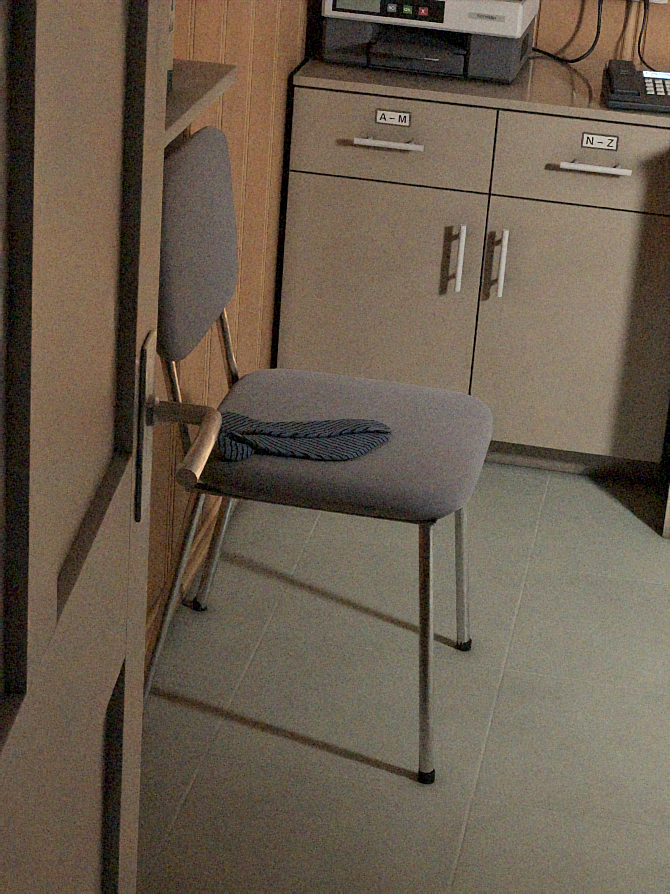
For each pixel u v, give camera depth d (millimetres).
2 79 1123
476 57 3973
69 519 1465
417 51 3928
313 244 4053
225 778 3077
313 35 4153
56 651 1383
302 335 4128
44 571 1313
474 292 4029
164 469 3382
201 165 3056
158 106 1600
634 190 3896
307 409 3189
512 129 3896
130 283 1588
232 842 2927
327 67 4017
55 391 1292
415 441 3103
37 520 1273
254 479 2979
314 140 3974
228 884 2834
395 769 3133
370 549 3817
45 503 1294
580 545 3894
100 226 1476
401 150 3950
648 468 4167
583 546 3891
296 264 4074
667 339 3992
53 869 1538
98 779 1721
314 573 3713
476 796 3079
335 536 3857
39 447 1257
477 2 3932
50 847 1432
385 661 3436
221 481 2992
